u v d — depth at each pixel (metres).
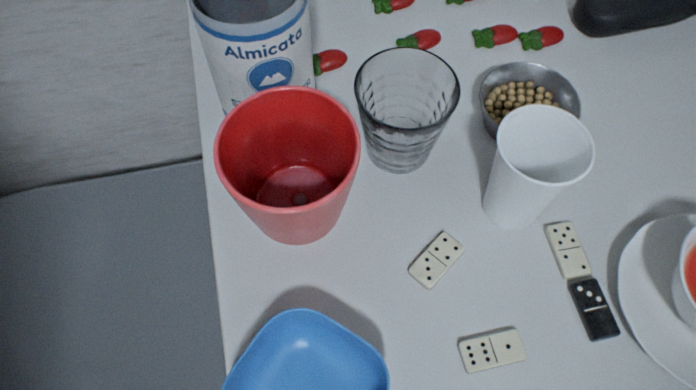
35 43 0.640
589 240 0.450
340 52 0.532
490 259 0.442
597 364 0.402
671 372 0.380
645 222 0.459
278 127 0.431
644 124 0.509
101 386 0.659
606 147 0.496
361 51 0.549
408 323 0.416
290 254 0.442
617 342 0.410
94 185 0.767
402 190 0.472
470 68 0.540
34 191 0.757
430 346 0.407
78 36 0.646
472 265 0.439
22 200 0.749
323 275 0.434
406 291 0.428
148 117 0.801
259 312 0.419
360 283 0.431
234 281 0.431
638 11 0.530
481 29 0.566
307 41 0.410
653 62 0.546
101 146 0.835
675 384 0.395
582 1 0.543
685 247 0.377
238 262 0.439
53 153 0.824
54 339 0.687
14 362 0.668
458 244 0.439
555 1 0.587
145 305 0.709
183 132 0.850
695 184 0.477
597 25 0.536
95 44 0.662
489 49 0.552
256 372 0.384
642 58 0.549
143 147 0.861
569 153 0.405
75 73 0.695
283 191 0.461
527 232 0.454
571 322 0.417
